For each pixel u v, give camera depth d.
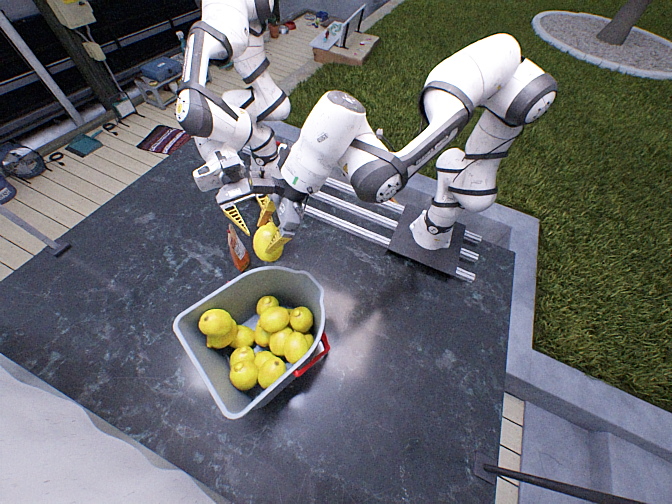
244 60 0.890
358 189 0.495
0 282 0.945
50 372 0.811
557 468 1.424
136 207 1.174
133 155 2.549
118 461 0.626
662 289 1.807
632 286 1.785
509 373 1.430
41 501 0.410
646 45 4.462
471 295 1.082
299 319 0.808
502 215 2.065
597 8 5.581
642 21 5.324
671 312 1.694
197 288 0.997
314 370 0.879
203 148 0.717
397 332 0.972
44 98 2.821
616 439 1.413
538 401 1.530
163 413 0.780
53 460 0.499
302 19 4.794
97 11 2.917
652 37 4.732
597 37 4.447
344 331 0.957
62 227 2.057
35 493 0.415
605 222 2.075
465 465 0.776
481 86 0.507
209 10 0.639
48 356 0.834
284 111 1.024
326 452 0.764
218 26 0.633
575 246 1.920
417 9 5.217
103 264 1.016
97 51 2.514
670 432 1.338
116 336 0.882
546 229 1.974
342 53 3.670
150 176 1.280
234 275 1.038
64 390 0.790
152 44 3.535
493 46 0.496
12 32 2.180
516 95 0.557
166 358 0.860
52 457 0.508
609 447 1.394
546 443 1.482
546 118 2.867
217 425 0.776
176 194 1.234
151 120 2.861
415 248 1.141
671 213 2.189
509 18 4.798
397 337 0.962
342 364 0.896
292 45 4.173
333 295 1.029
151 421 0.768
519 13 4.923
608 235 2.041
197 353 0.662
